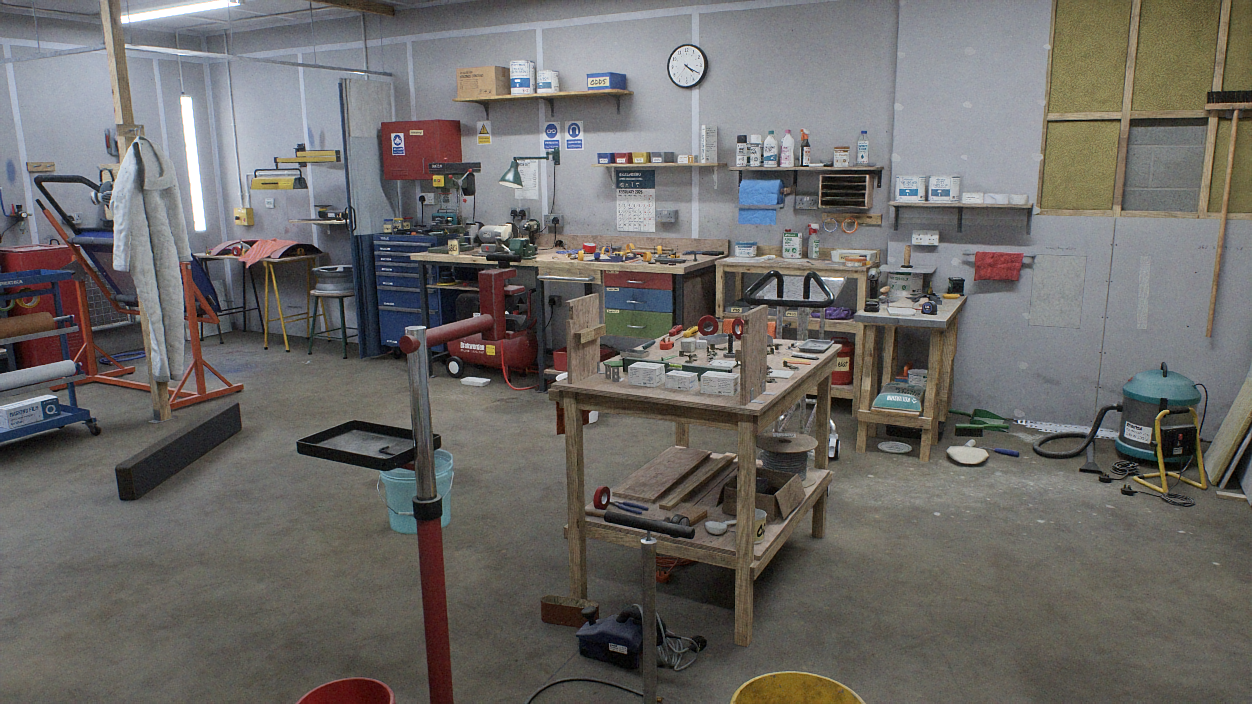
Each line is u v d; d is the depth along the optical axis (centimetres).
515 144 632.2
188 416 532.0
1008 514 370.0
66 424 478.0
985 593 303.0
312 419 522.9
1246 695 241.4
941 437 470.2
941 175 476.7
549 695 248.7
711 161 556.3
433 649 187.9
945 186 476.2
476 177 654.2
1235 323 440.4
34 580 319.9
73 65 664.7
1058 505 378.5
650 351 329.7
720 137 558.5
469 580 318.4
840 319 512.6
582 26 588.3
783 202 534.3
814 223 541.2
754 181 537.9
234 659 267.9
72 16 660.2
